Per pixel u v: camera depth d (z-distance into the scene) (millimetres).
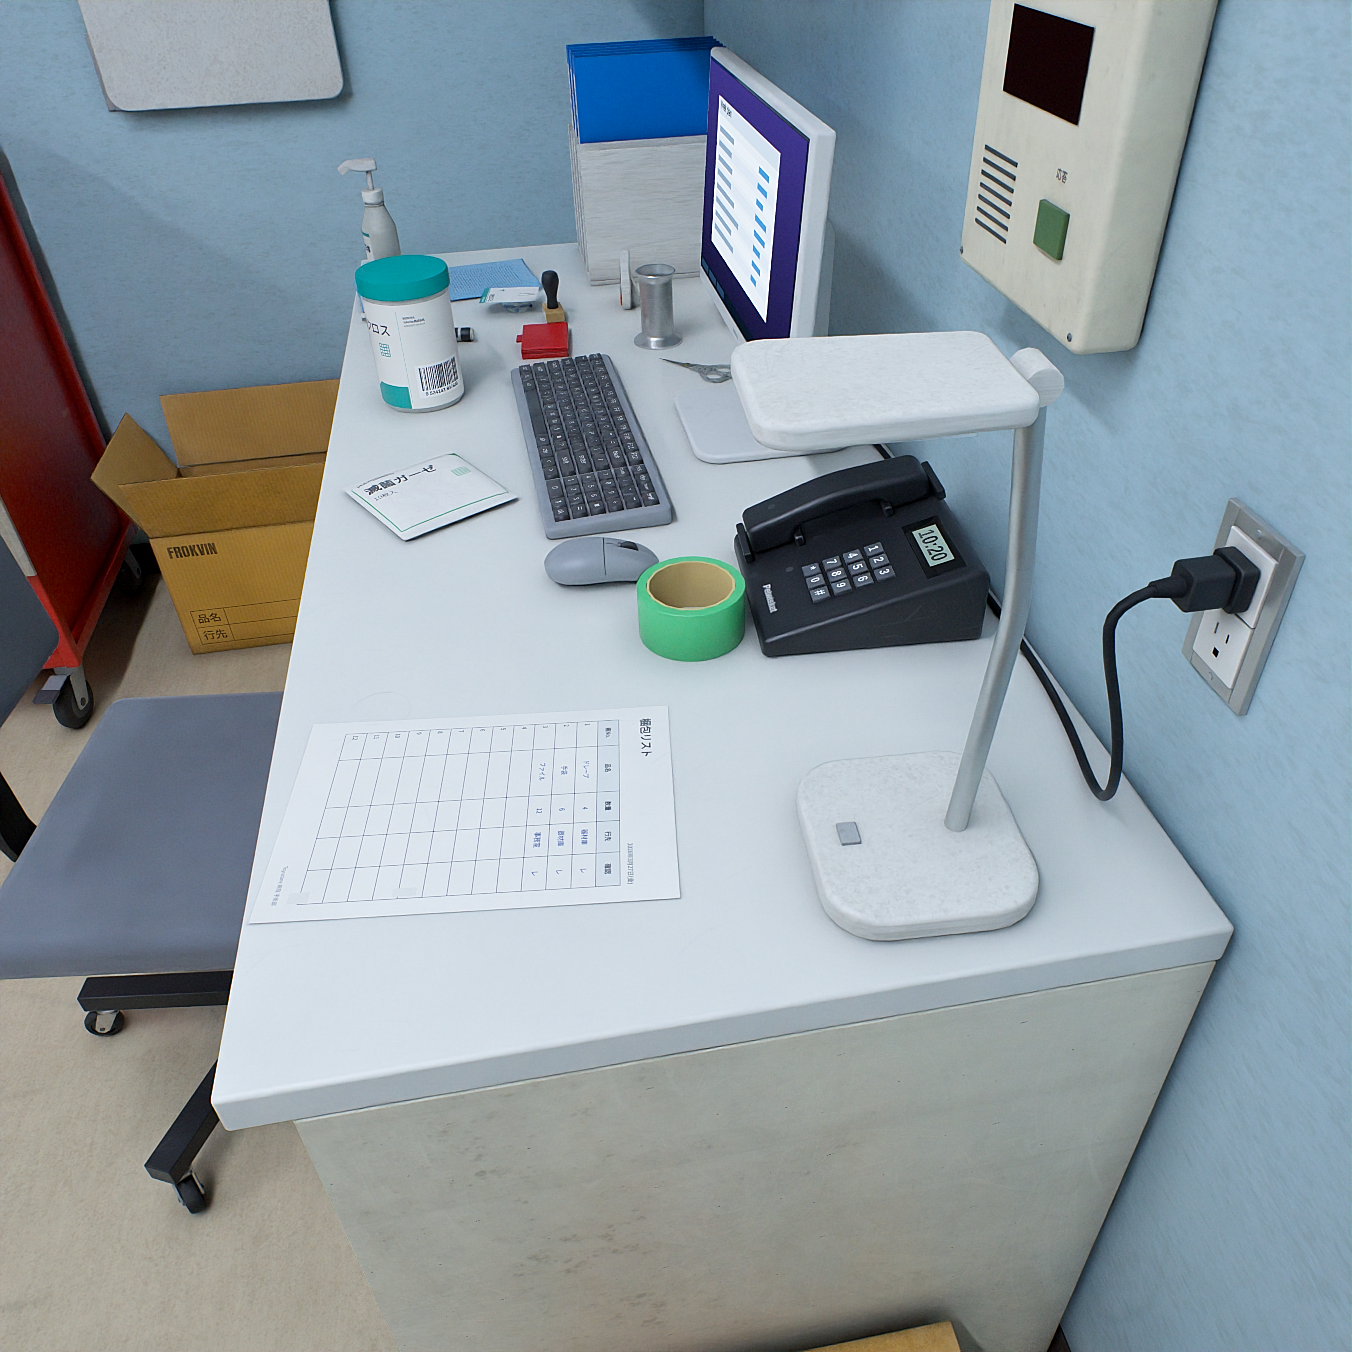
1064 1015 756
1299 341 609
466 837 810
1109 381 808
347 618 1041
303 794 852
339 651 1000
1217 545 696
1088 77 689
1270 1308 757
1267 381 639
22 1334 1229
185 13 1841
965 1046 757
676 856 790
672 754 877
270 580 2165
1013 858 749
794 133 988
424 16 1937
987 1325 1079
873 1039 732
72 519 2076
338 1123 683
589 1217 810
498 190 2131
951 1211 910
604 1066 699
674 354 1531
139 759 1327
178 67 1885
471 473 1233
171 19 1843
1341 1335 685
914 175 1124
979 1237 951
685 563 1010
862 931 719
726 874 776
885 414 520
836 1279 952
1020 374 553
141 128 1964
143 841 1218
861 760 831
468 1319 875
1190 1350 875
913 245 1151
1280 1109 717
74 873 1184
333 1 1900
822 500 1036
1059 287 759
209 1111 1331
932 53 1042
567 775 860
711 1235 861
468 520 1181
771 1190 834
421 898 766
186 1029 1537
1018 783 841
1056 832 799
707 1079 726
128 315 2151
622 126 1689
